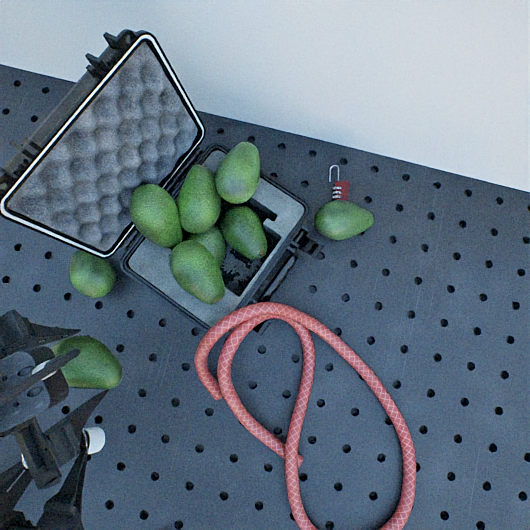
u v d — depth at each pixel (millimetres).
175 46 427
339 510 483
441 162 533
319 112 488
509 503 485
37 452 309
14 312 321
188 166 480
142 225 413
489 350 515
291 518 483
